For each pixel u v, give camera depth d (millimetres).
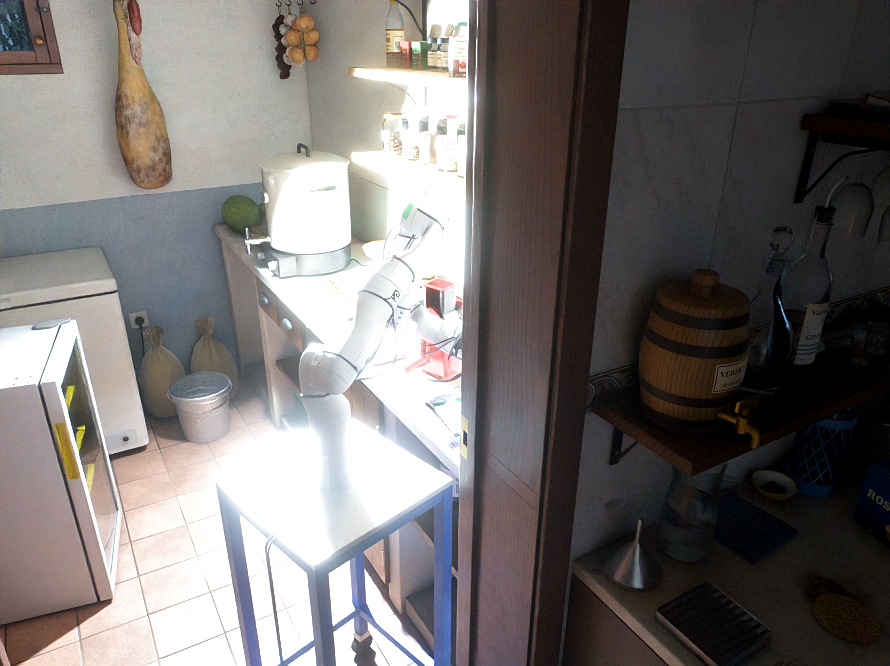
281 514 1430
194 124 3263
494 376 1165
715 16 931
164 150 3056
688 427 984
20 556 2117
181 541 2573
